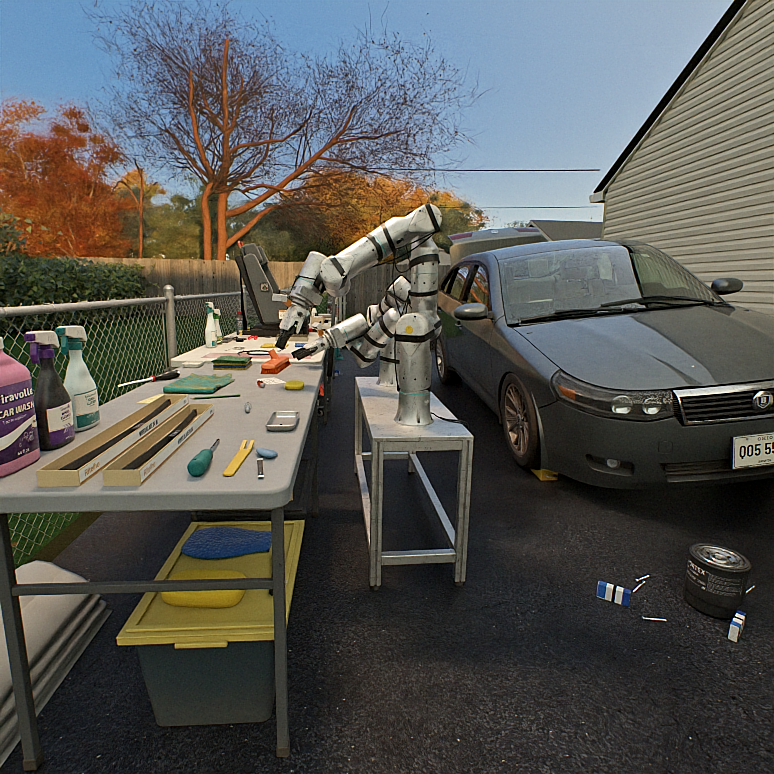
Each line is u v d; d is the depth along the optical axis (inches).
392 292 84.32
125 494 35.44
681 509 100.81
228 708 49.02
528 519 95.10
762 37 201.97
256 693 48.71
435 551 72.71
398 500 102.37
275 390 70.08
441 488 108.91
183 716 48.91
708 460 90.58
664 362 96.21
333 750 47.12
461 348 175.56
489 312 138.96
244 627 46.13
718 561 67.72
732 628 62.88
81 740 47.62
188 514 94.35
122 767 45.06
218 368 85.57
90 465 37.72
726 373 91.50
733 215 216.69
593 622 66.00
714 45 226.42
